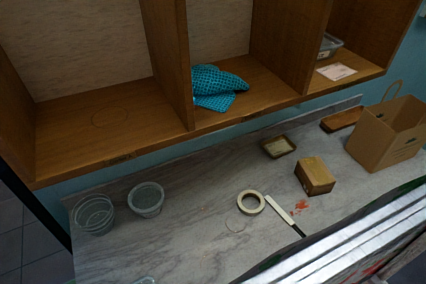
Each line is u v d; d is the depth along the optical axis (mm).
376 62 778
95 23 580
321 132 1187
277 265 215
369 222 244
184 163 1007
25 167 438
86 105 623
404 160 1062
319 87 692
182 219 870
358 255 222
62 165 490
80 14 557
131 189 953
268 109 633
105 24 590
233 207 905
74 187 859
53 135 548
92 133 554
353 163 1056
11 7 499
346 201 928
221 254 789
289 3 598
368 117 955
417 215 250
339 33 861
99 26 587
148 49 666
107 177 897
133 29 624
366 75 739
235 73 738
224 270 757
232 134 1059
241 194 917
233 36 761
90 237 822
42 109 610
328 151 1102
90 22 574
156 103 632
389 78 1355
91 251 791
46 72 597
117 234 830
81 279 734
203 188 960
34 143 522
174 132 559
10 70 530
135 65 682
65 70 613
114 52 637
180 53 435
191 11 660
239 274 749
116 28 606
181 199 925
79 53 603
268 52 728
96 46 610
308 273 218
